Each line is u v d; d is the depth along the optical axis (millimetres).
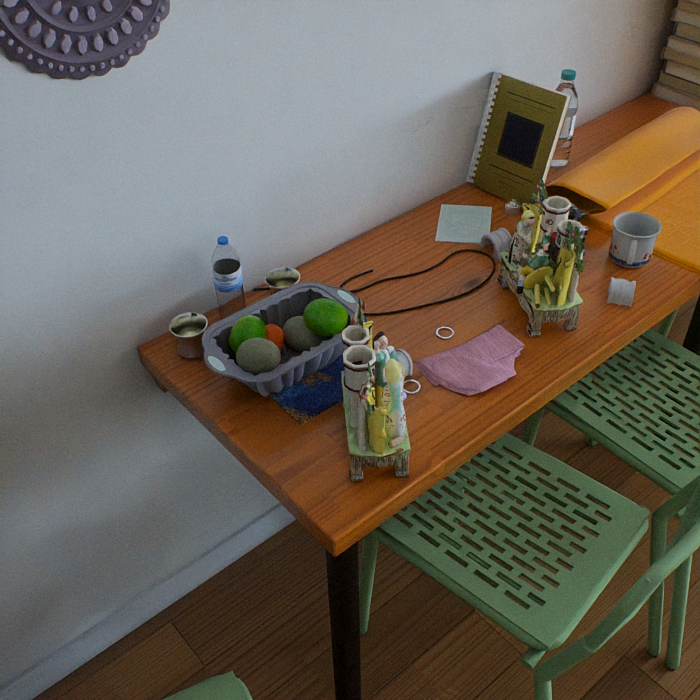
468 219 1733
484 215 1741
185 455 1700
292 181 1508
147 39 1175
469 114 1745
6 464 1405
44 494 1497
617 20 1928
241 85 1329
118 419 1524
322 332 1340
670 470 1609
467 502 1568
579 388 1786
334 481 1222
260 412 1331
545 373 1385
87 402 1454
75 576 1666
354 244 1679
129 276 1375
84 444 1500
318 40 1384
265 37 1312
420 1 1491
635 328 1479
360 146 1578
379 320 1497
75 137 1186
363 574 1679
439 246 1668
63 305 1318
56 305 1309
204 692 1302
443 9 1539
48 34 1073
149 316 1447
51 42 1079
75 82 1145
